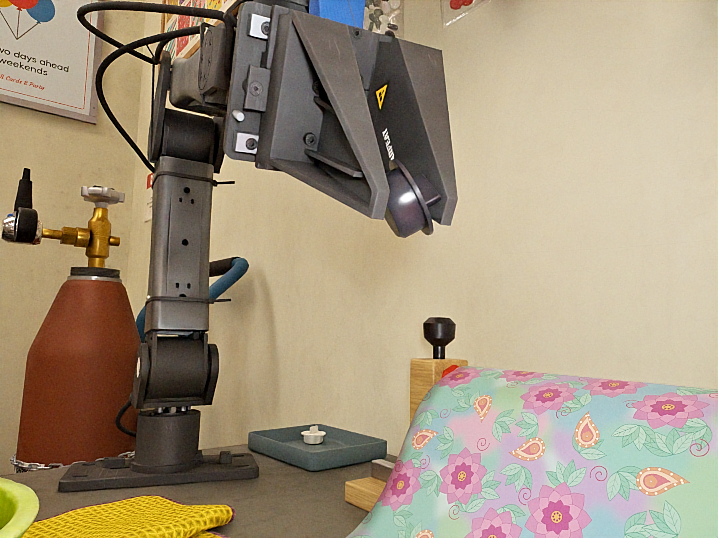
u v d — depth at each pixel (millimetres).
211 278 1240
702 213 444
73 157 1739
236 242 1151
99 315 899
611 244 500
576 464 331
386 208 209
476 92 649
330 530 435
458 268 645
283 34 234
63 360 857
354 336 794
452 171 218
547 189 559
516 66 606
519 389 407
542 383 405
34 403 856
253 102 253
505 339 583
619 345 486
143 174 1764
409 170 235
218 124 638
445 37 701
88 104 1772
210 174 616
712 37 451
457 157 664
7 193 1624
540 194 565
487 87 636
